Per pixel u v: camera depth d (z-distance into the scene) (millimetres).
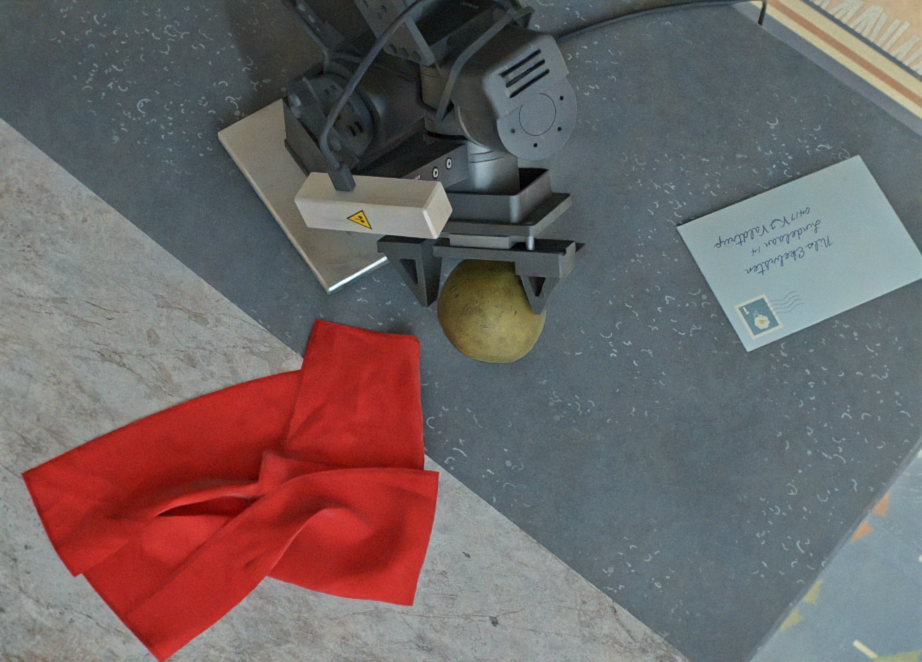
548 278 1239
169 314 1435
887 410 1417
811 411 1415
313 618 1335
